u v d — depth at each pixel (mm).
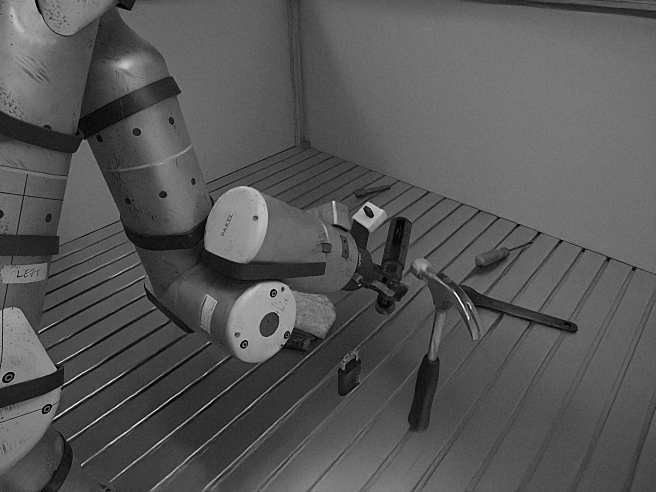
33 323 373
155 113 442
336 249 556
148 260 521
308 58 1501
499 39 1063
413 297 1014
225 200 490
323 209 594
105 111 420
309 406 773
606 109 978
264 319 487
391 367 841
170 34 1175
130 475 676
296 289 1026
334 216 580
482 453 702
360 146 1522
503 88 1108
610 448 708
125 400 785
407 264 1101
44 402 383
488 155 1217
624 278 1053
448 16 1120
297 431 734
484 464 700
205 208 517
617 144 995
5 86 309
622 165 1007
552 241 1179
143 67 424
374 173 1515
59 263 1110
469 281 1046
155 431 735
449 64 1175
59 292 1021
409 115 1331
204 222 515
